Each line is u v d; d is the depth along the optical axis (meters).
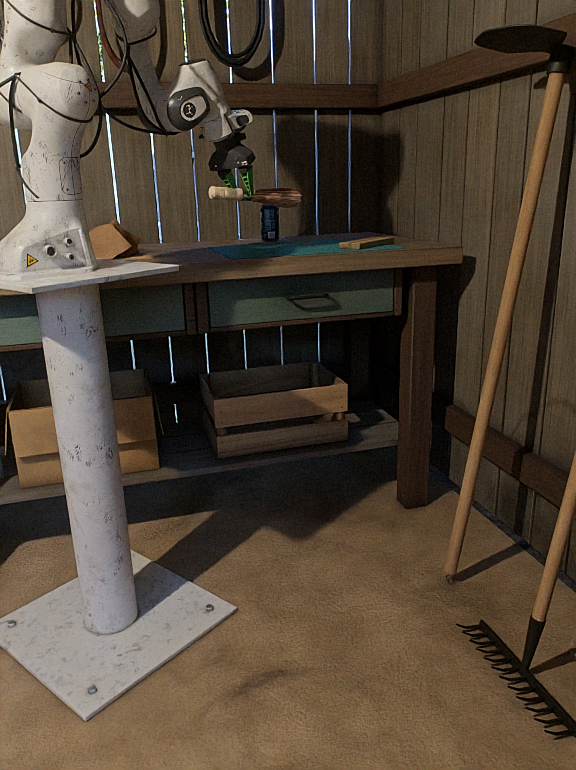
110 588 1.508
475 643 1.463
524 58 1.524
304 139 2.329
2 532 2.041
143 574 1.776
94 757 1.224
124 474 1.914
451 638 1.510
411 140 2.184
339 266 1.738
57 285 1.145
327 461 2.484
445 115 1.962
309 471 2.403
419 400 1.994
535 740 1.231
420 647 1.485
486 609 1.608
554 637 1.503
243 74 2.207
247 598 1.679
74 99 1.156
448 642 1.498
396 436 2.133
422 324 1.919
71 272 1.252
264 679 1.404
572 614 1.580
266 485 2.302
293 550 1.891
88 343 1.336
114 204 2.212
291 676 1.410
